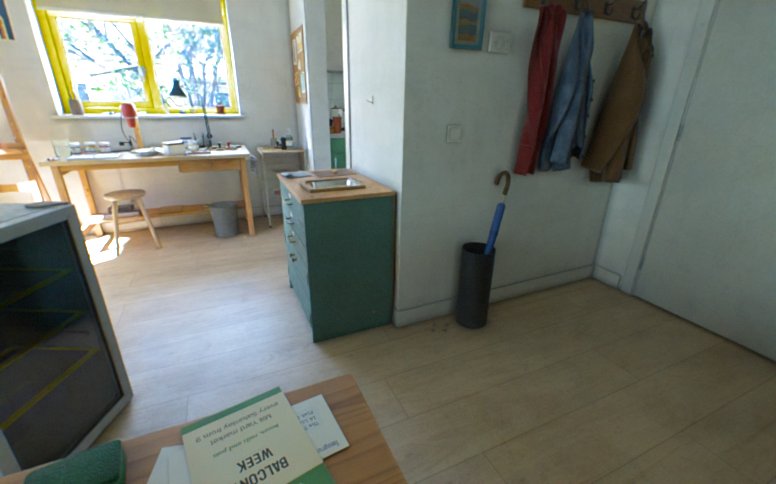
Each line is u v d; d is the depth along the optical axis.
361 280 1.892
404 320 2.041
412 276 1.974
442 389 1.607
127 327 2.005
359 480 0.466
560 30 1.736
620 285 2.483
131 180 3.336
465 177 1.900
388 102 1.762
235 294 2.359
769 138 1.712
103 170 3.224
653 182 2.188
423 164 1.769
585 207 2.389
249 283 2.502
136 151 2.824
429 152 1.760
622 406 1.531
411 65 1.578
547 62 1.731
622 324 2.100
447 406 1.518
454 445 1.346
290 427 0.533
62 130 3.018
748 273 1.852
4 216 1.090
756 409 1.526
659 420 1.466
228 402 1.521
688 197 2.046
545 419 1.463
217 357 1.784
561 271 2.511
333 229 1.728
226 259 2.868
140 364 1.730
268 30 3.391
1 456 1.009
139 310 2.166
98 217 3.153
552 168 2.074
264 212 3.928
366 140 2.091
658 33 2.068
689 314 2.123
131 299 2.283
